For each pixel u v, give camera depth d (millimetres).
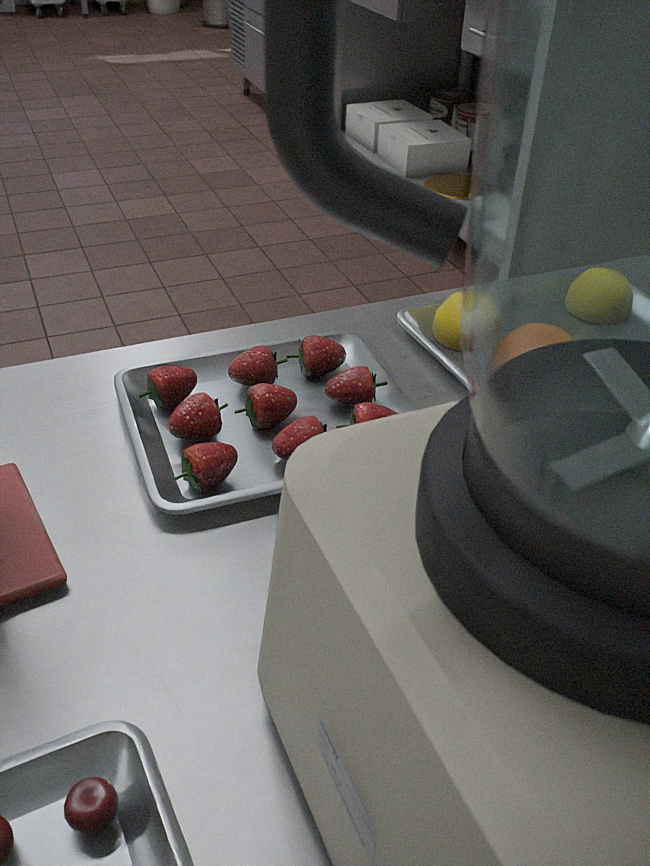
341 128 3502
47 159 3638
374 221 212
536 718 212
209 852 337
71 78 4762
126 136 3932
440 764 212
